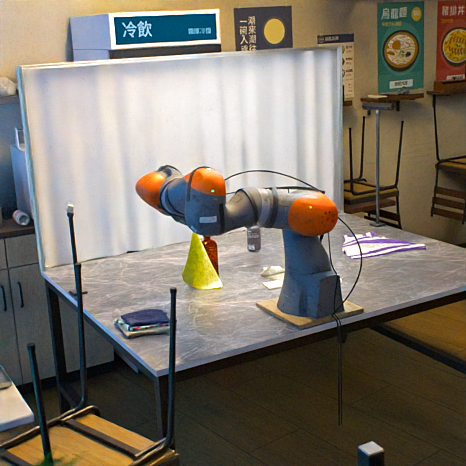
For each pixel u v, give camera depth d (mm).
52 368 3992
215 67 3775
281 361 4270
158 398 2481
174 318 1855
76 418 2091
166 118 3708
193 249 3165
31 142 3369
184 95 3721
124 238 3736
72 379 4132
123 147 3634
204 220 2528
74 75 3447
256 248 3638
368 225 4030
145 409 3801
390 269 3305
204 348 2581
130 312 2944
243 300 3015
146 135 3670
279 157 4086
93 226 3643
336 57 4137
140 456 1874
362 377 4032
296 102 4056
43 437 1608
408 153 5564
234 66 3834
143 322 2740
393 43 5292
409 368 4110
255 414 3701
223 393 3929
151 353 2561
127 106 3589
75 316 3997
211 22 3904
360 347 4404
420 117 5552
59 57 4183
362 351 4349
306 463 3269
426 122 5590
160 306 2993
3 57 4038
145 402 3873
